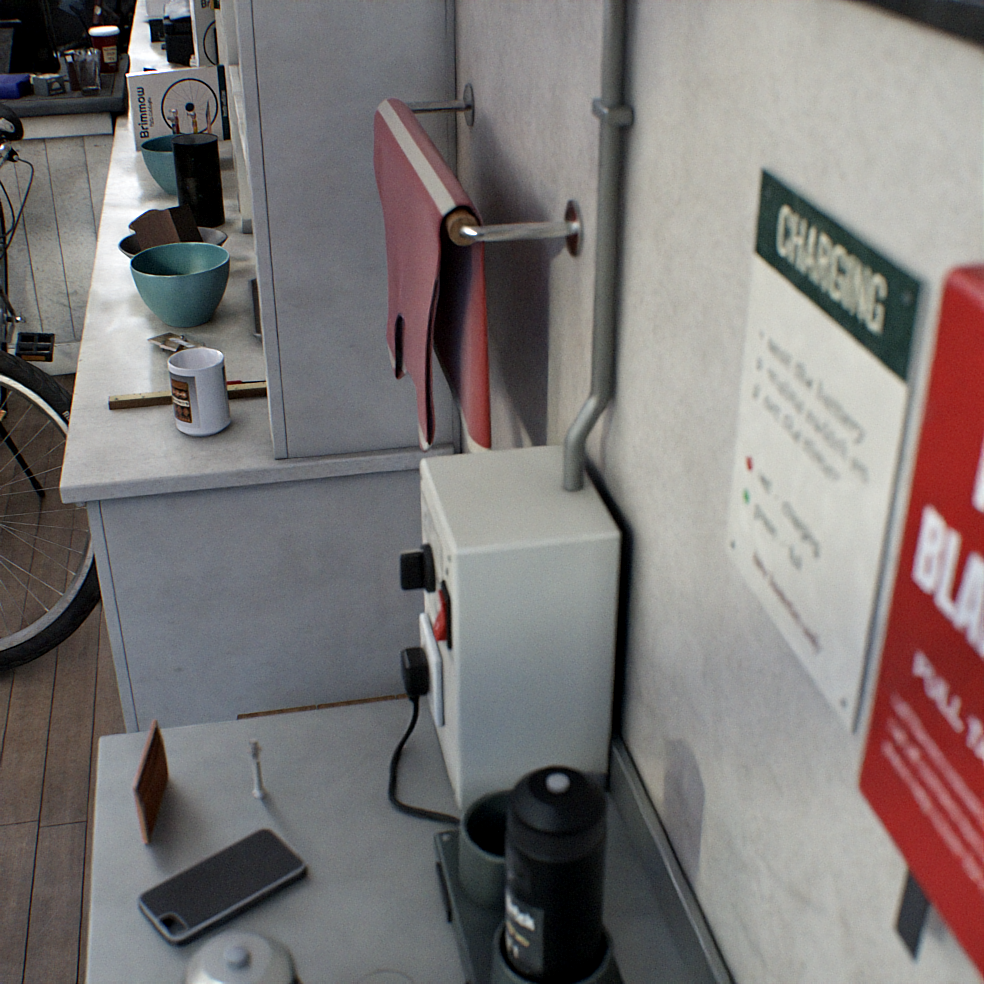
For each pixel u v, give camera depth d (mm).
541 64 1347
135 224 2685
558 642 1224
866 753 676
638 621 1216
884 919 771
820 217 752
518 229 1268
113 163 3490
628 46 1066
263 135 1793
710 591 1014
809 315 781
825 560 795
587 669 1247
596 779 1316
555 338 1412
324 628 2199
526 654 1223
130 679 2166
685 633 1084
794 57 768
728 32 860
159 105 3563
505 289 1637
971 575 557
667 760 1171
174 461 2027
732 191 885
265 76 1756
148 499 2017
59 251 4106
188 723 2233
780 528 858
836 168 732
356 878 1223
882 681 650
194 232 2733
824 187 750
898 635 629
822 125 743
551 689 1249
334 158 1829
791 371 815
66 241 4096
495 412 1784
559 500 1229
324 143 1816
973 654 563
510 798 977
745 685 960
